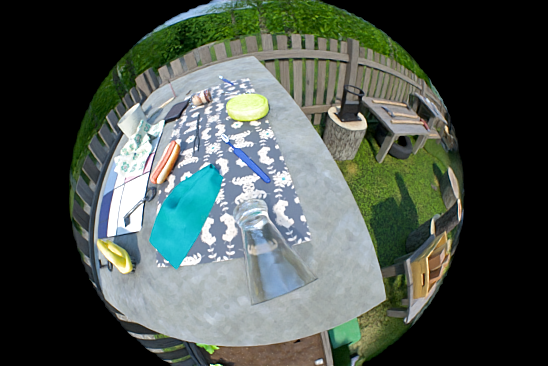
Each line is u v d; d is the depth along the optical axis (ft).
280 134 1.298
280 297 0.727
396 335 1.495
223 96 1.776
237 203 1.017
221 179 1.108
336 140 4.579
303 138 1.253
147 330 1.167
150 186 1.186
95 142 1.271
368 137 5.733
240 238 0.905
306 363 1.451
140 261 0.856
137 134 1.435
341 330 2.528
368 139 5.674
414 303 1.356
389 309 2.405
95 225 1.045
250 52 3.088
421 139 4.166
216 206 1.020
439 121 5.294
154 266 0.840
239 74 2.202
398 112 4.063
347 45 2.833
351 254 0.793
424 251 1.849
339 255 0.802
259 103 1.348
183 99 1.990
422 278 1.417
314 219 0.924
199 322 0.655
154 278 0.795
